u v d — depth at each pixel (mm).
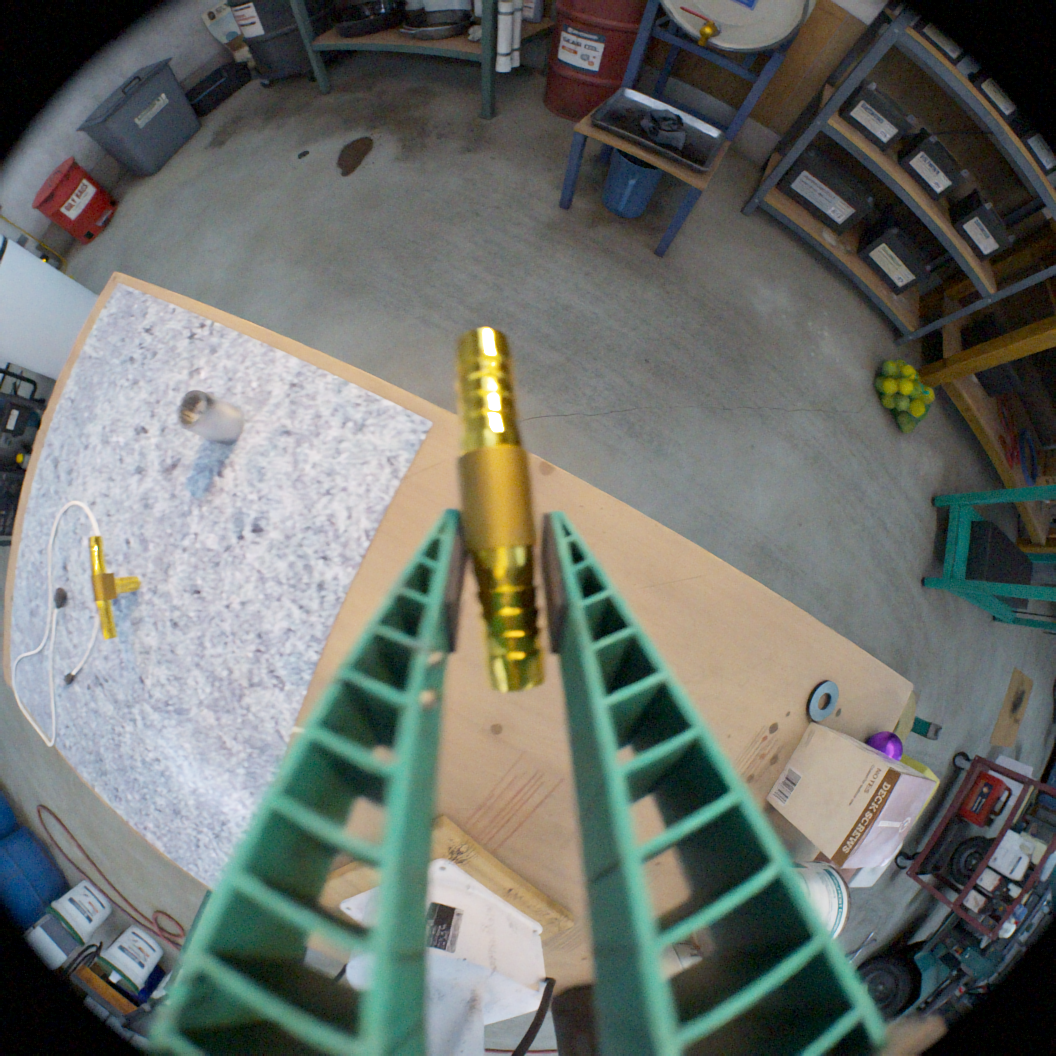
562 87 878
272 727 238
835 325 1097
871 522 1096
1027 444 996
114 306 222
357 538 246
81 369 218
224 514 237
